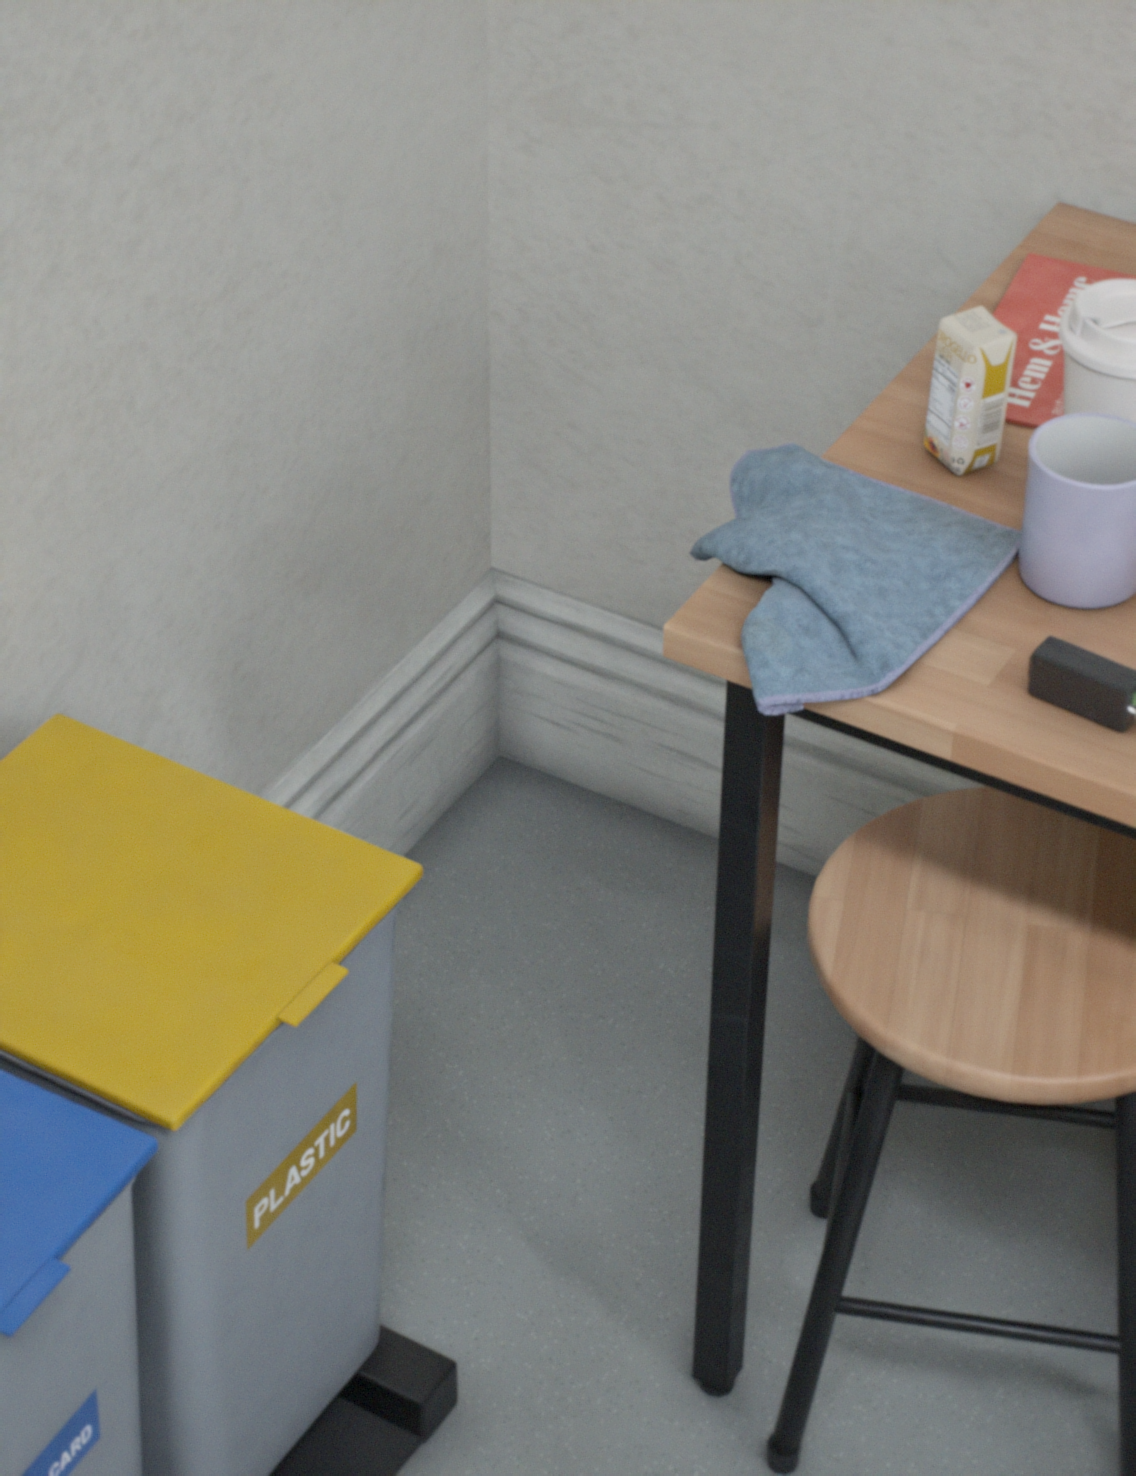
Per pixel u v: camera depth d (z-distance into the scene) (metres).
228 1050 2.070
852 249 2.582
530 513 2.926
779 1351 2.545
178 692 2.569
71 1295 1.991
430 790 2.989
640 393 2.780
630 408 2.795
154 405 2.400
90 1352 2.044
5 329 2.206
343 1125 2.263
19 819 2.239
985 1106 2.519
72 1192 1.977
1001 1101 2.518
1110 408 2.068
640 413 2.792
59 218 2.217
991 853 2.312
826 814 2.917
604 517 2.882
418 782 2.961
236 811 2.246
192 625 2.554
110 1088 2.044
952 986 2.208
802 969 2.874
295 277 2.515
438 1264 2.611
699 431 2.769
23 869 2.200
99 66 2.199
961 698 1.982
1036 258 2.363
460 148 2.675
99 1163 1.995
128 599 2.458
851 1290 2.592
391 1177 2.682
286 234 2.482
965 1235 2.637
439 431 2.810
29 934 2.151
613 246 2.706
